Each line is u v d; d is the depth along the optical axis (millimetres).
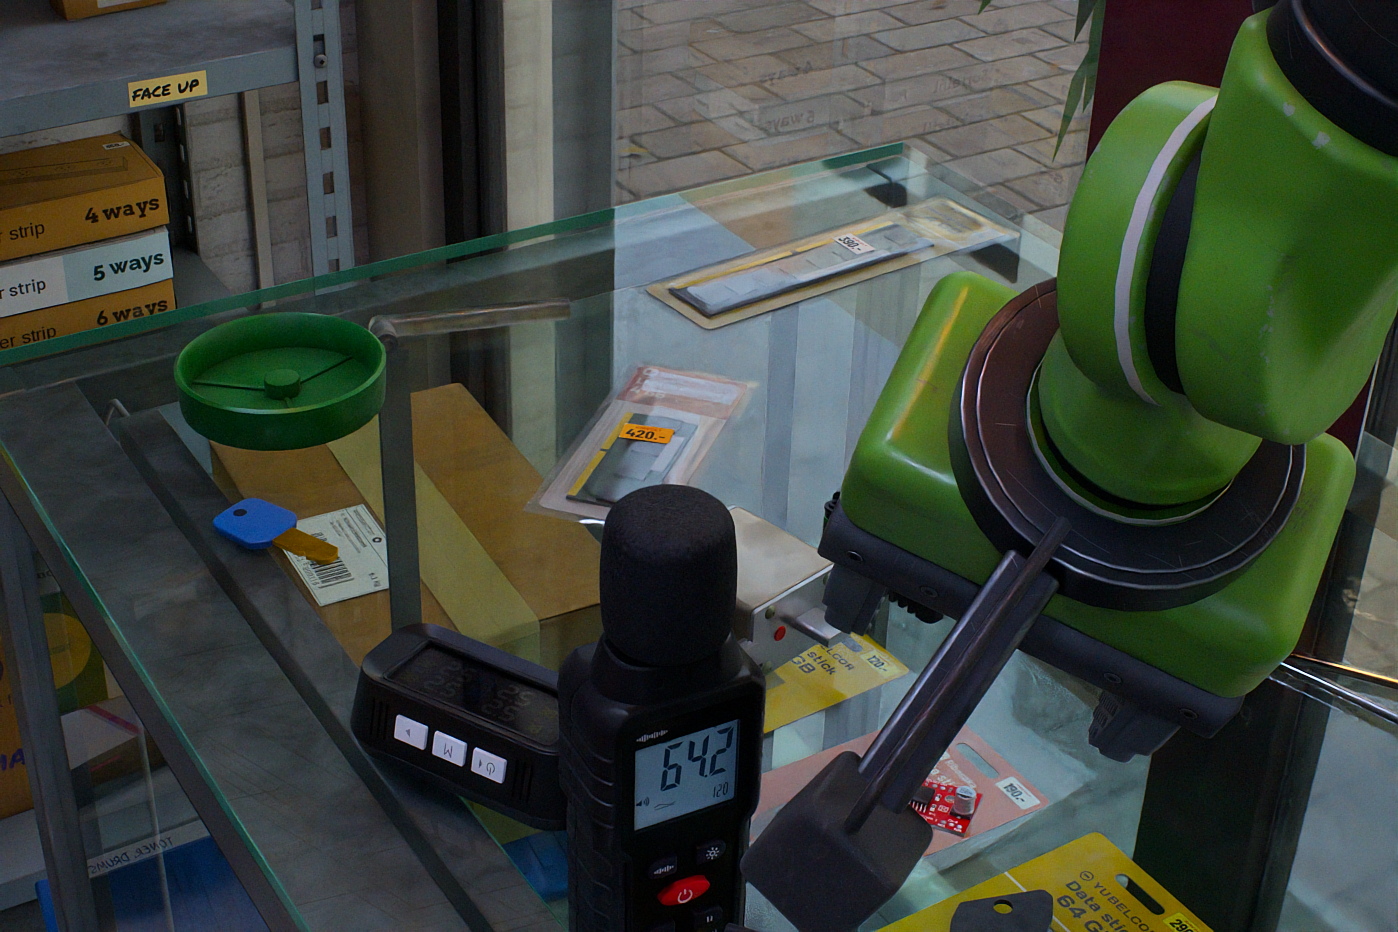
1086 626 421
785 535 706
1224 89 312
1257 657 400
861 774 381
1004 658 384
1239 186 312
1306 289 316
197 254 2042
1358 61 297
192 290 1970
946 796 637
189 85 1523
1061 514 389
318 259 1649
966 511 405
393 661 643
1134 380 340
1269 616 398
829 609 496
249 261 2129
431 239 2070
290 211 2128
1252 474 397
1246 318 315
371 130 2106
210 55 1532
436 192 2048
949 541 416
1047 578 387
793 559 694
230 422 794
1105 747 490
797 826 369
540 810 611
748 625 672
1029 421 395
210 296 1961
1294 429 333
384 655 644
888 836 374
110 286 1846
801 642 695
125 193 1820
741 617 672
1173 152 326
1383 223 306
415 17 1945
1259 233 312
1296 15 303
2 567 885
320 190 1621
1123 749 484
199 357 839
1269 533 392
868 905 369
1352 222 306
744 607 671
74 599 756
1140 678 432
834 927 373
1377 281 316
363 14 2045
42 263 1801
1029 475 392
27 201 1782
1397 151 301
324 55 1568
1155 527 390
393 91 2029
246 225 2107
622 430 810
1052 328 406
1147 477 372
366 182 2155
